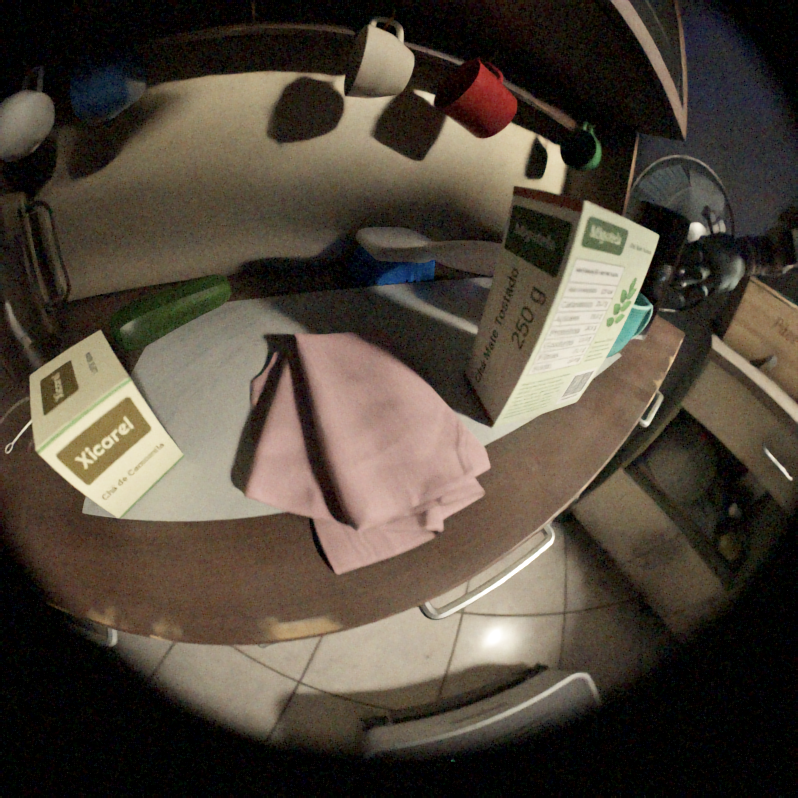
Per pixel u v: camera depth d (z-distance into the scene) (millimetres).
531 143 441
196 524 78
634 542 358
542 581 469
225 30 131
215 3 103
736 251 196
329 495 104
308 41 224
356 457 117
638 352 253
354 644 321
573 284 106
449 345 244
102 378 70
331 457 114
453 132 376
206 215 296
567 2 97
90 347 82
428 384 177
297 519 97
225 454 119
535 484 120
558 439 149
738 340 260
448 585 73
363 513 91
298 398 154
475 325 282
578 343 133
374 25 172
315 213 365
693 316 519
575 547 553
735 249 199
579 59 190
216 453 118
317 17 160
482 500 114
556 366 138
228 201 302
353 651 299
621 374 213
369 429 135
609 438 143
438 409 155
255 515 93
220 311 257
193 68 181
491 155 424
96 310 219
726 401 231
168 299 194
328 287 339
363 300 311
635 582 282
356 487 102
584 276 106
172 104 195
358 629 368
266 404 156
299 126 291
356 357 188
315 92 272
